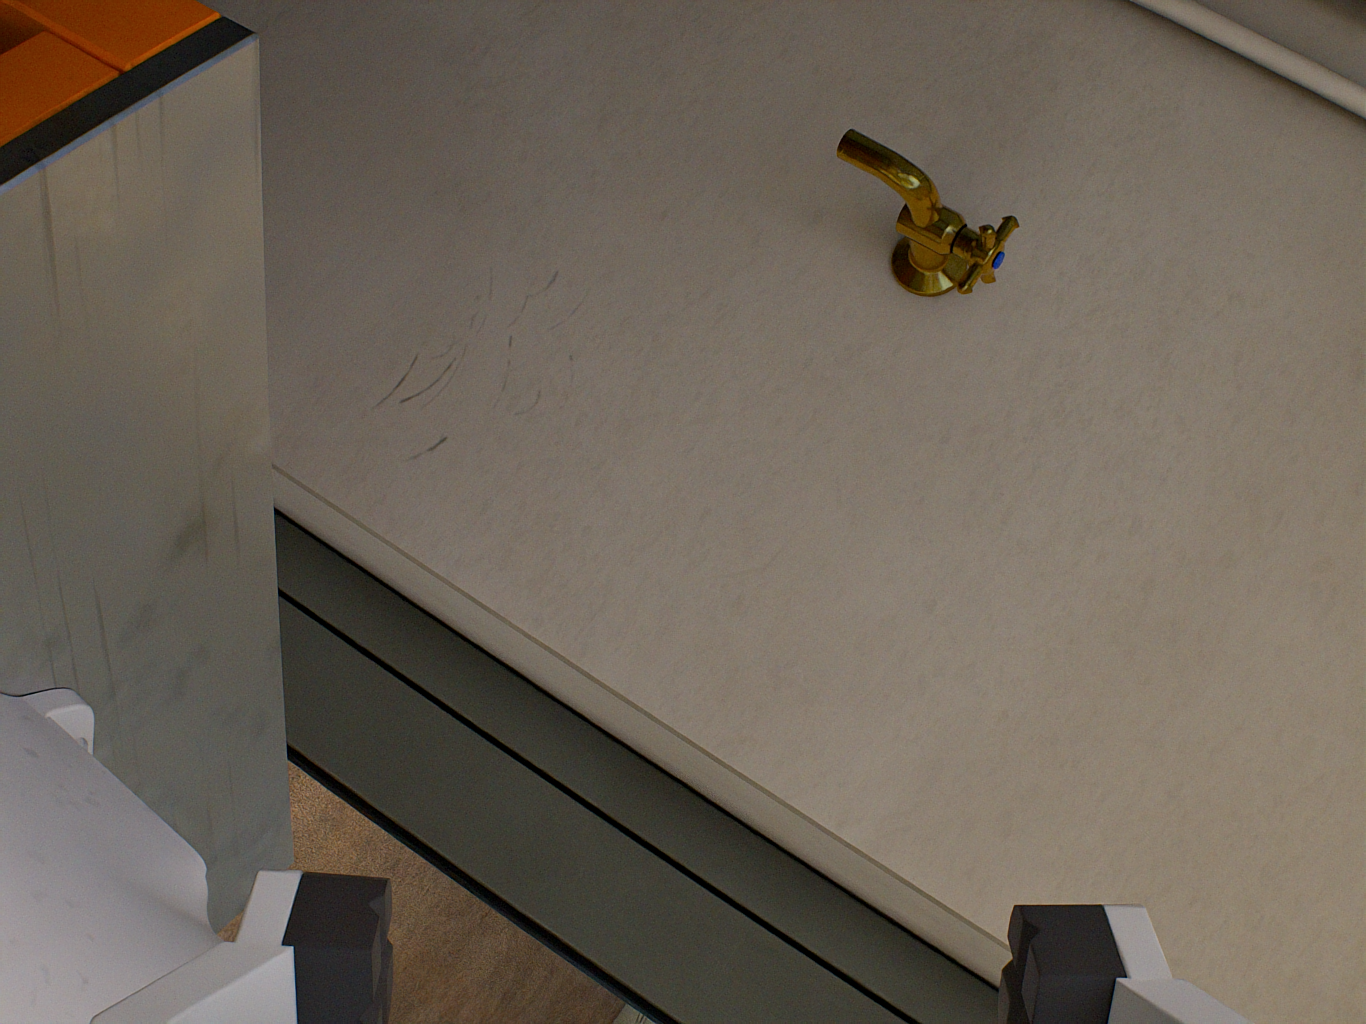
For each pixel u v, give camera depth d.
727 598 1.389
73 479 0.598
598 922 1.485
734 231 1.501
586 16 1.596
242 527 0.697
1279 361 1.406
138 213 0.559
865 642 1.364
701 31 1.576
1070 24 1.537
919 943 1.446
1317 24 1.512
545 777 1.559
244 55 0.561
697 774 1.453
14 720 0.608
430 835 1.527
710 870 1.486
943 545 1.384
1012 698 1.336
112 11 0.563
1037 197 1.481
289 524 1.639
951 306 1.454
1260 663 1.324
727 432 1.437
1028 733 1.326
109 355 0.582
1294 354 1.406
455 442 1.461
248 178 0.595
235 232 0.604
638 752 1.534
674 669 1.374
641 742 1.487
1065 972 0.207
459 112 1.575
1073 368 1.423
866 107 1.529
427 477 1.453
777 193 1.509
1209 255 1.445
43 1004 0.526
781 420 1.436
